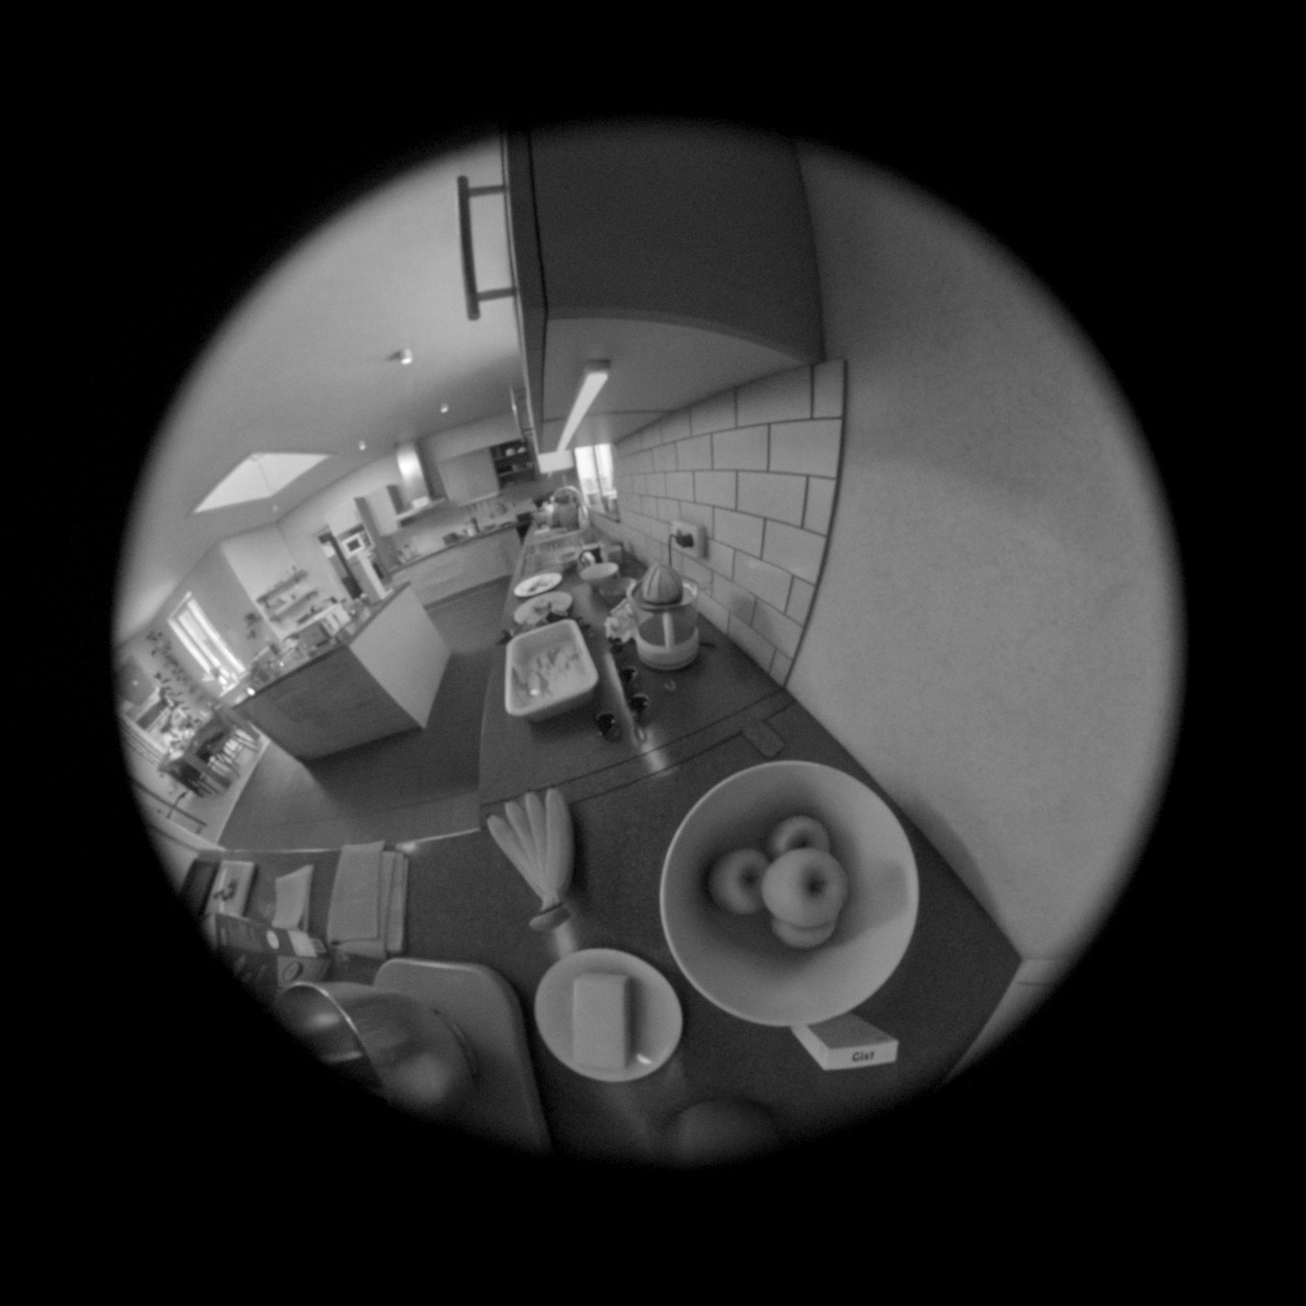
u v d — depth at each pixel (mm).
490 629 2571
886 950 79
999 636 115
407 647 1558
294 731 909
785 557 361
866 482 202
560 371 192
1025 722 91
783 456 283
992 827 105
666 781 352
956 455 103
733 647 584
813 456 242
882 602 238
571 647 635
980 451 82
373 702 1190
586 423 476
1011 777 97
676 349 172
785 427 255
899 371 103
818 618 346
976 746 141
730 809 257
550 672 566
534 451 3142
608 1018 89
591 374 197
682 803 322
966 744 153
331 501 1969
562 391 254
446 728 1495
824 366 160
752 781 260
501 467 2899
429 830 906
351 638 978
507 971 133
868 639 271
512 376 1643
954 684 167
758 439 306
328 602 1165
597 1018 88
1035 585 75
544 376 195
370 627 1172
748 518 405
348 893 140
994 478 82
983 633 131
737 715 434
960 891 109
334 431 946
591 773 374
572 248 54
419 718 1463
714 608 632
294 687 820
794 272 84
